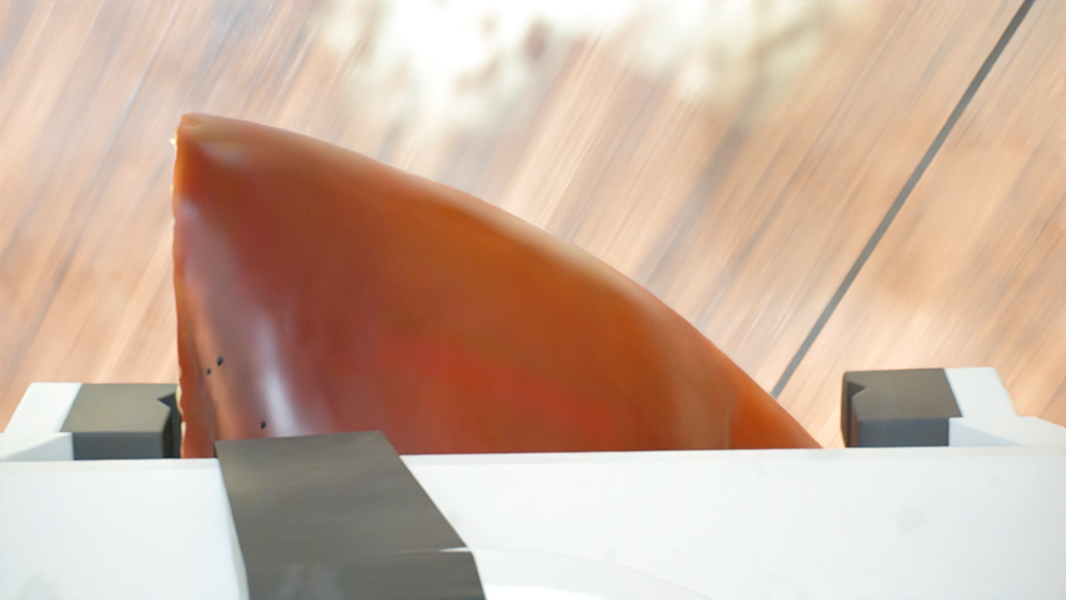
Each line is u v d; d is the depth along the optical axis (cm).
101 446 26.1
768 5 41.7
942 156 42.5
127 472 22.2
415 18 42.1
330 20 42.2
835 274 43.5
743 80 42.2
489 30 42.1
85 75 42.9
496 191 43.3
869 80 42.1
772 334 44.1
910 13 41.6
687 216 43.3
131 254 44.2
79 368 45.2
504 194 43.3
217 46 42.5
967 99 42.1
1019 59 41.8
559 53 42.2
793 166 42.8
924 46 41.8
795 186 42.9
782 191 43.0
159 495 21.8
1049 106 42.1
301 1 42.1
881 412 26.1
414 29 42.2
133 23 42.5
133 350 45.0
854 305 43.8
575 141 42.8
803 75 42.1
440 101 42.7
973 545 20.5
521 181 43.2
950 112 42.2
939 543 20.6
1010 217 42.9
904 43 41.8
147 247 44.1
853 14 41.6
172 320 44.7
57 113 43.2
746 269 43.6
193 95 42.9
